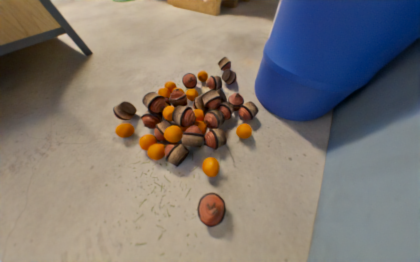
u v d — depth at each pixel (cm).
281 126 43.3
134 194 30.9
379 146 23.2
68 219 27.7
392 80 28.3
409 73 25.0
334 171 30.7
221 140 34.6
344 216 22.4
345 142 32.4
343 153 31.0
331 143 37.9
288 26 27.9
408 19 18.2
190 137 31.7
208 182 32.8
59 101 49.5
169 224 27.6
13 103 48.7
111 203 29.7
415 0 16.4
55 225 27.0
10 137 39.7
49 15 53.8
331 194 27.8
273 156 37.0
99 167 34.6
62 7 134.3
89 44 79.4
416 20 18.3
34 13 50.4
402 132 20.6
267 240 26.2
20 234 25.8
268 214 28.8
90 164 35.1
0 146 37.7
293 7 25.6
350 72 26.4
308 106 36.5
